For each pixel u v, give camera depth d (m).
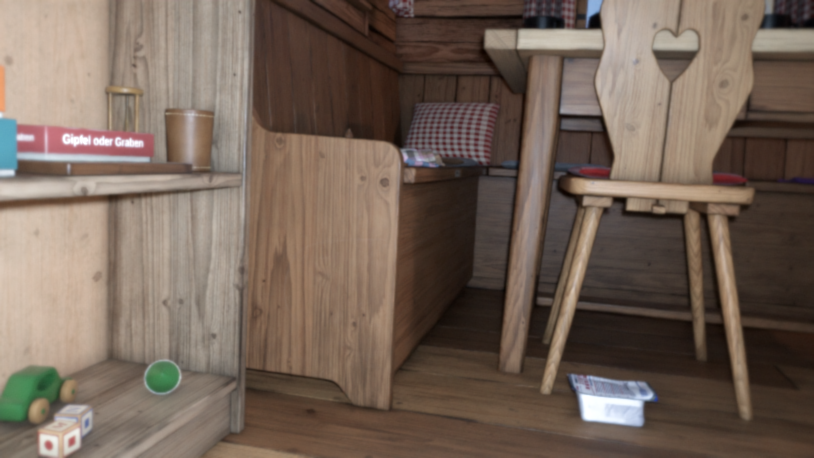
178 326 1.082
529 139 1.423
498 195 2.335
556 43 1.325
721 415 1.267
